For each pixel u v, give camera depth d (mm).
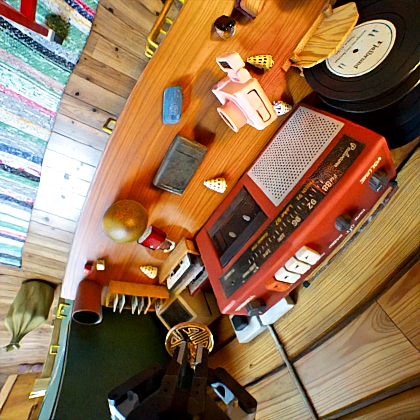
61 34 625
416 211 307
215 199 438
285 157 338
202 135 349
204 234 447
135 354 550
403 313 280
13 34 592
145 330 637
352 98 239
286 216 302
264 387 432
